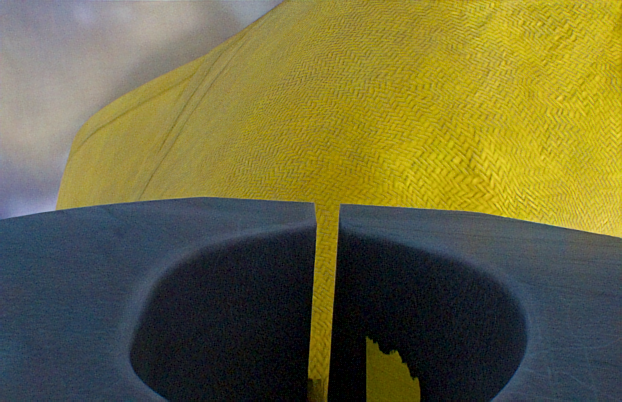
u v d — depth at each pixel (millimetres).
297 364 111
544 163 185
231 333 98
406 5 202
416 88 185
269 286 103
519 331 81
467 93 186
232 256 96
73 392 64
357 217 116
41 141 336
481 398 89
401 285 101
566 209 186
